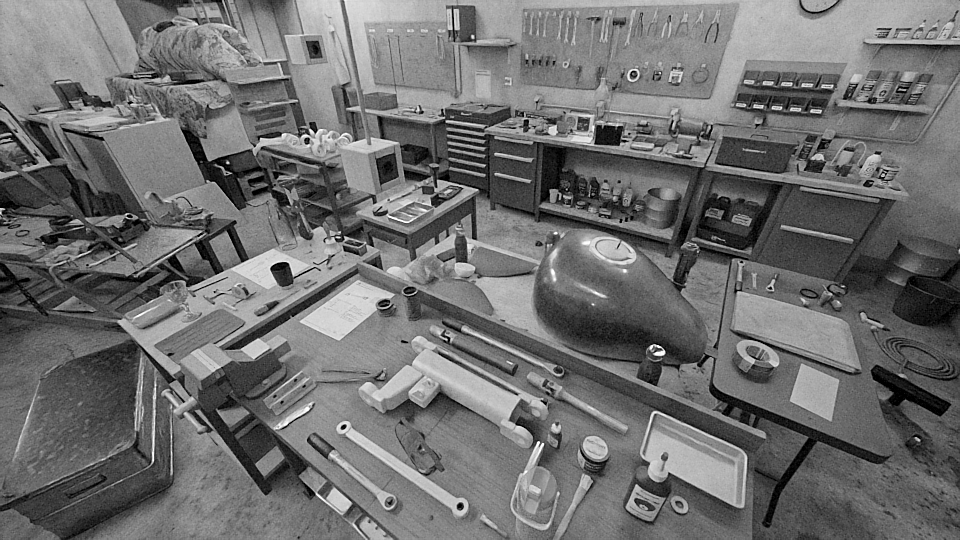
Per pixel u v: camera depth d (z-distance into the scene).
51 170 2.260
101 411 1.663
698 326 1.249
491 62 4.003
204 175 4.189
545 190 3.934
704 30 2.907
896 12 2.364
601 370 1.088
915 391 1.827
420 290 1.409
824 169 2.691
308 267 1.706
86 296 2.462
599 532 0.797
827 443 1.138
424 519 0.822
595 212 3.618
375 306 1.376
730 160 2.756
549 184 3.980
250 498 1.673
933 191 2.658
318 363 1.201
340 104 5.461
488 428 1.003
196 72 3.692
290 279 1.551
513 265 1.788
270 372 1.135
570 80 3.635
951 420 1.954
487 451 0.950
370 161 0.895
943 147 2.531
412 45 4.426
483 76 4.133
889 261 2.801
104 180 3.511
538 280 1.302
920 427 1.821
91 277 3.017
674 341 1.189
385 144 0.943
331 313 1.404
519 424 1.012
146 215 3.460
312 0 4.953
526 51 3.732
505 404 0.967
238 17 4.756
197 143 4.483
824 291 1.605
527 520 0.667
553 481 0.671
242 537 1.546
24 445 1.532
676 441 0.963
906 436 1.883
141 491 1.647
